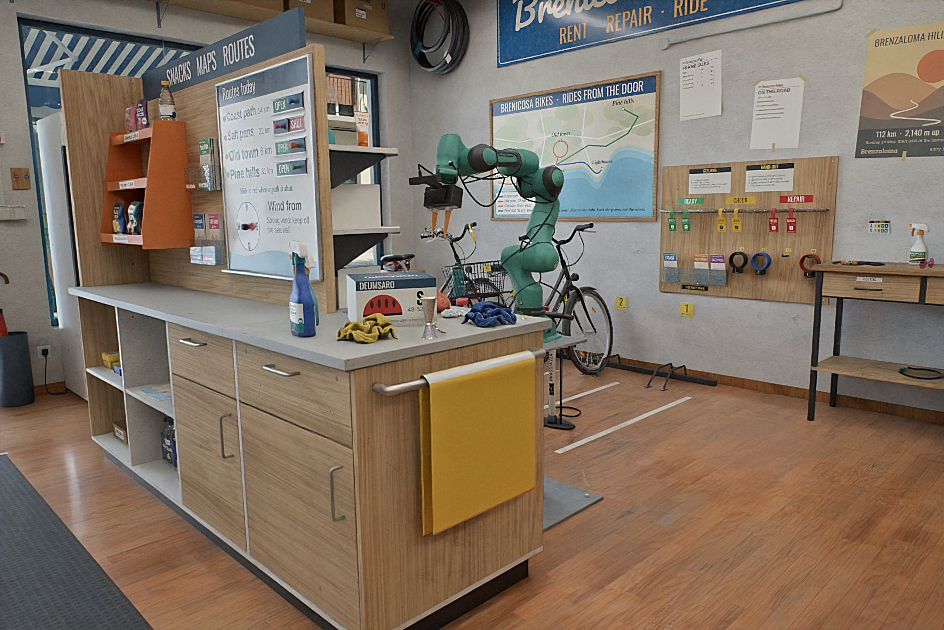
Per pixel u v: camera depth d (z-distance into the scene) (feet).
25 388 14.431
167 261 10.949
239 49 8.460
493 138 19.462
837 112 13.010
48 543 8.312
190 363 7.811
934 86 11.861
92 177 10.811
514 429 6.457
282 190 7.979
